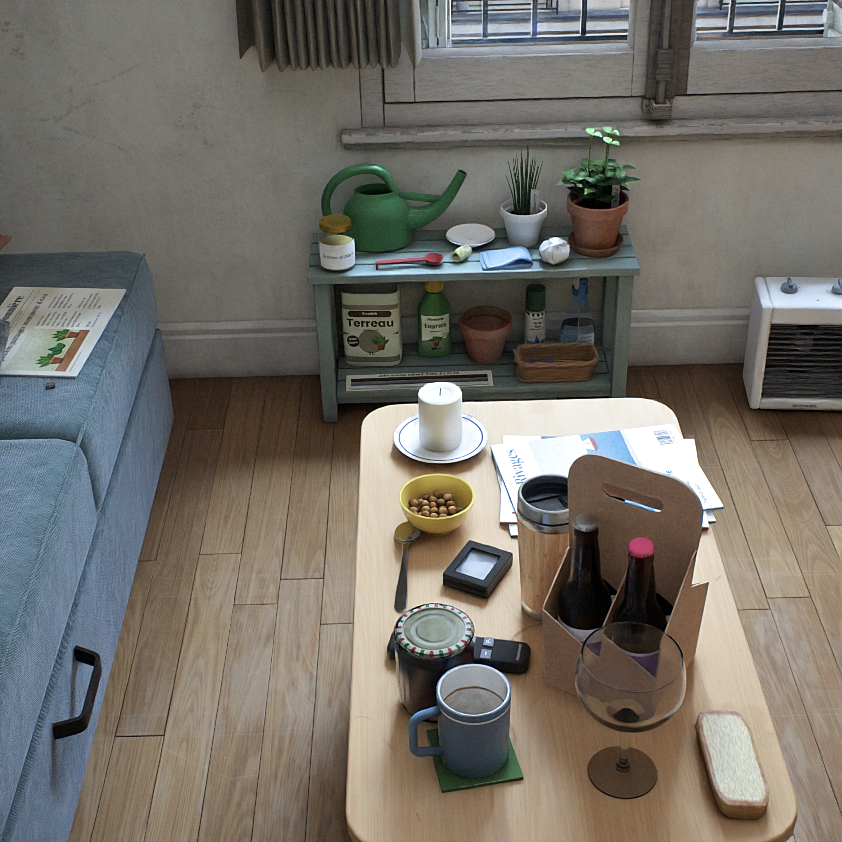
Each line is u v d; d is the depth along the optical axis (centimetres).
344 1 239.9
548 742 151.8
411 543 181.0
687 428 275.6
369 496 191.2
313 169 272.1
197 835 192.2
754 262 284.9
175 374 296.0
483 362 283.7
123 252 249.6
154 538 249.4
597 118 267.5
